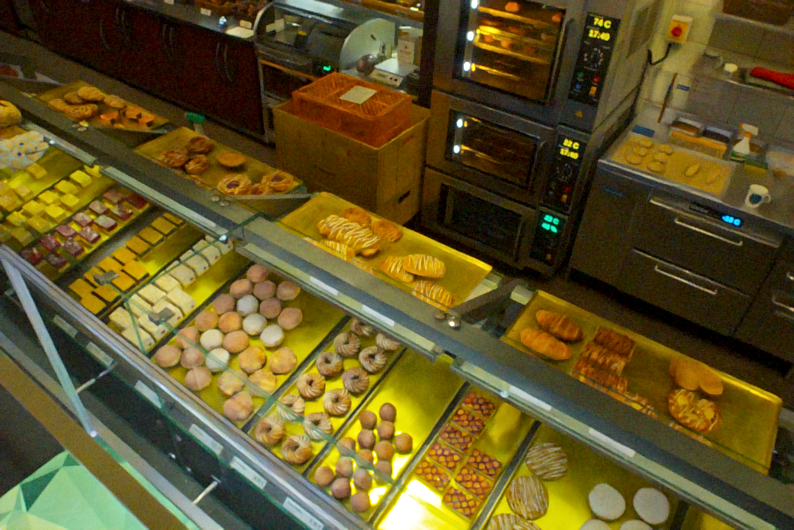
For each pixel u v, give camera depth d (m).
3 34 6.802
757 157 3.177
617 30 2.656
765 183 3.045
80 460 0.889
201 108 5.177
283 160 3.762
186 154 2.326
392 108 3.408
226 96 4.880
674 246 3.130
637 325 3.451
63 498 1.590
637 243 3.253
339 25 4.384
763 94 3.180
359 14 4.159
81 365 2.235
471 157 3.664
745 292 3.042
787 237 2.804
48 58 6.270
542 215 3.408
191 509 1.787
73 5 5.622
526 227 3.460
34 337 2.499
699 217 2.986
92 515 1.557
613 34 2.676
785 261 2.844
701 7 3.151
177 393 1.013
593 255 3.494
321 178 3.628
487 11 3.063
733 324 3.147
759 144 3.290
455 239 3.851
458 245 3.983
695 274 3.143
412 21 3.760
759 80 2.959
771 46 3.046
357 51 4.055
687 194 2.966
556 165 3.192
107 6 5.260
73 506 1.573
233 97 4.832
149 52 5.226
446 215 3.828
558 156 3.157
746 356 3.285
